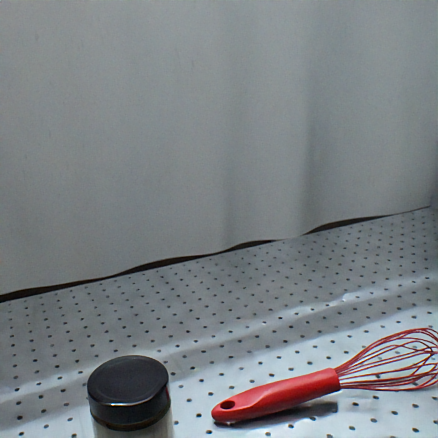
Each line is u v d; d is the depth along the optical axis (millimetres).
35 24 753
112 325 704
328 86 930
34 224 824
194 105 851
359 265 812
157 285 813
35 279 848
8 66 755
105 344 659
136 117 826
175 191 888
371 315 664
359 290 732
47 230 830
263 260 868
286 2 855
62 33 763
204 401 533
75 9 756
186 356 617
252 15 848
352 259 836
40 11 750
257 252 903
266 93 889
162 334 669
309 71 895
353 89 955
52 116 790
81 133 801
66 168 813
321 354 592
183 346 636
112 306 758
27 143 790
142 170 855
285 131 906
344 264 821
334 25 903
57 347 663
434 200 1027
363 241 904
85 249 848
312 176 953
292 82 887
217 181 887
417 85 971
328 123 951
